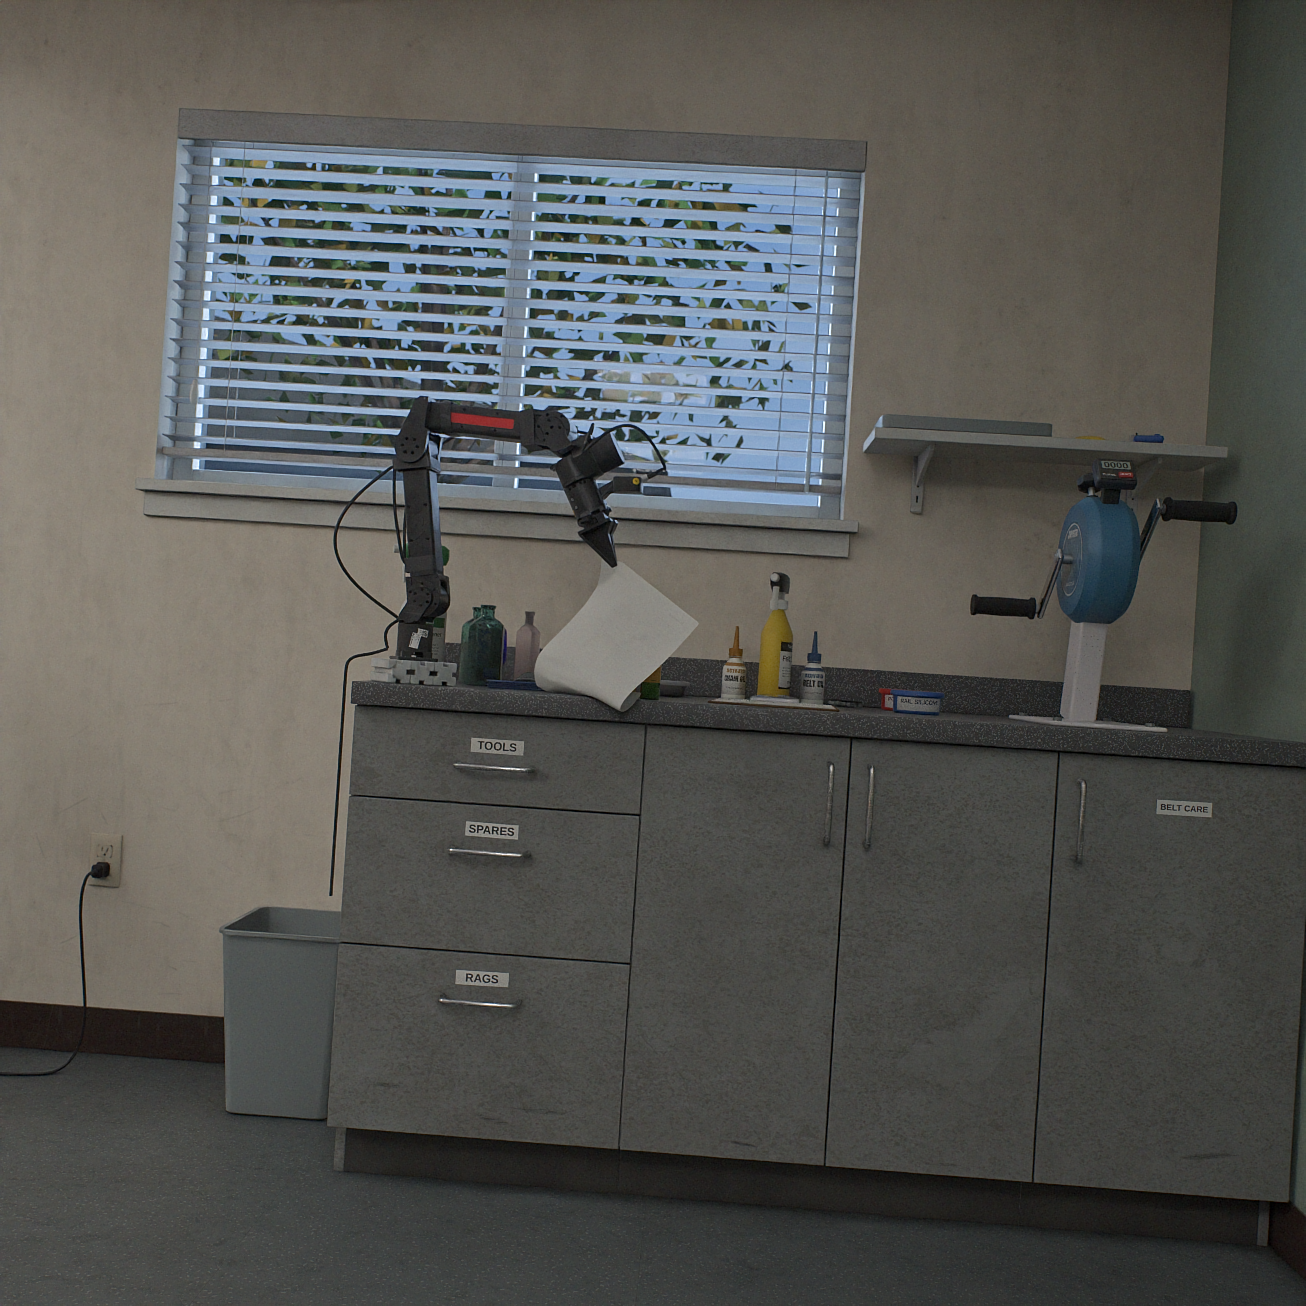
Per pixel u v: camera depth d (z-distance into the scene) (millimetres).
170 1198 2132
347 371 2882
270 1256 1953
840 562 2790
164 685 2845
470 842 2214
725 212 2825
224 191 2893
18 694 2858
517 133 2824
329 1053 2514
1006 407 2780
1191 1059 2162
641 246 2826
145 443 2853
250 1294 1836
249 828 2834
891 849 2186
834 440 2888
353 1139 2286
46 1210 2059
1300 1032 2175
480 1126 2208
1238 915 2162
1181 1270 2107
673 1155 2264
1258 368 2516
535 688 2344
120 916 2843
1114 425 2770
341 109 2844
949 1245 2144
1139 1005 2167
